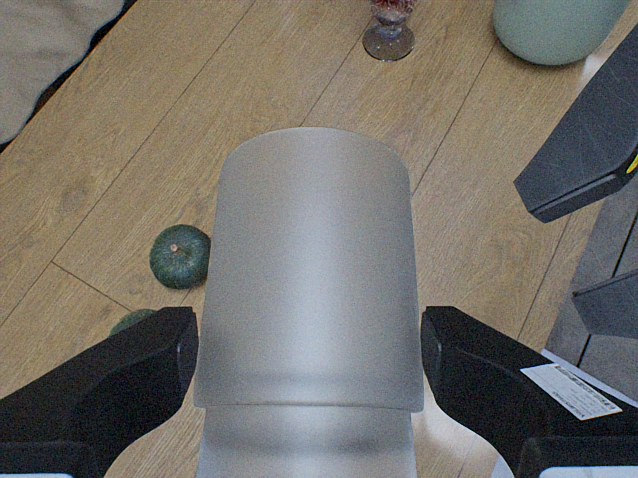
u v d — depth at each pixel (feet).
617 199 4.294
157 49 2.193
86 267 1.822
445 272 1.720
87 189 1.947
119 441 0.367
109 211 1.903
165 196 1.911
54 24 2.005
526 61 2.030
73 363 0.356
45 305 1.777
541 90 1.973
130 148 2.005
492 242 1.749
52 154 2.021
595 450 0.236
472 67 2.038
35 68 2.057
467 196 1.822
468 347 0.384
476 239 1.758
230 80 2.099
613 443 0.241
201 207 1.882
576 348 3.855
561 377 0.343
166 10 2.277
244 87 2.080
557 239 1.737
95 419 0.336
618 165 0.320
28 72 2.041
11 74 1.970
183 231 1.676
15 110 2.023
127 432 0.373
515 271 1.704
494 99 1.972
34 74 2.068
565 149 0.342
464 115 1.954
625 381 3.741
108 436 0.354
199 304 1.739
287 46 2.147
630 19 2.074
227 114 2.035
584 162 0.334
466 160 1.879
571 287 4.036
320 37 2.153
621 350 3.826
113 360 0.361
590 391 0.327
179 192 1.913
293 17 2.207
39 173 1.991
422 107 1.982
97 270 1.814
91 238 1.865
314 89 2.051
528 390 0.333
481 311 1.661
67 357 1.701
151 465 1.553
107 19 2.261
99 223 1.887
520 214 1.782
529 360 0.366
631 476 0.221
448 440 1.521
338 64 2.091
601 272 4.065
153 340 0.390
